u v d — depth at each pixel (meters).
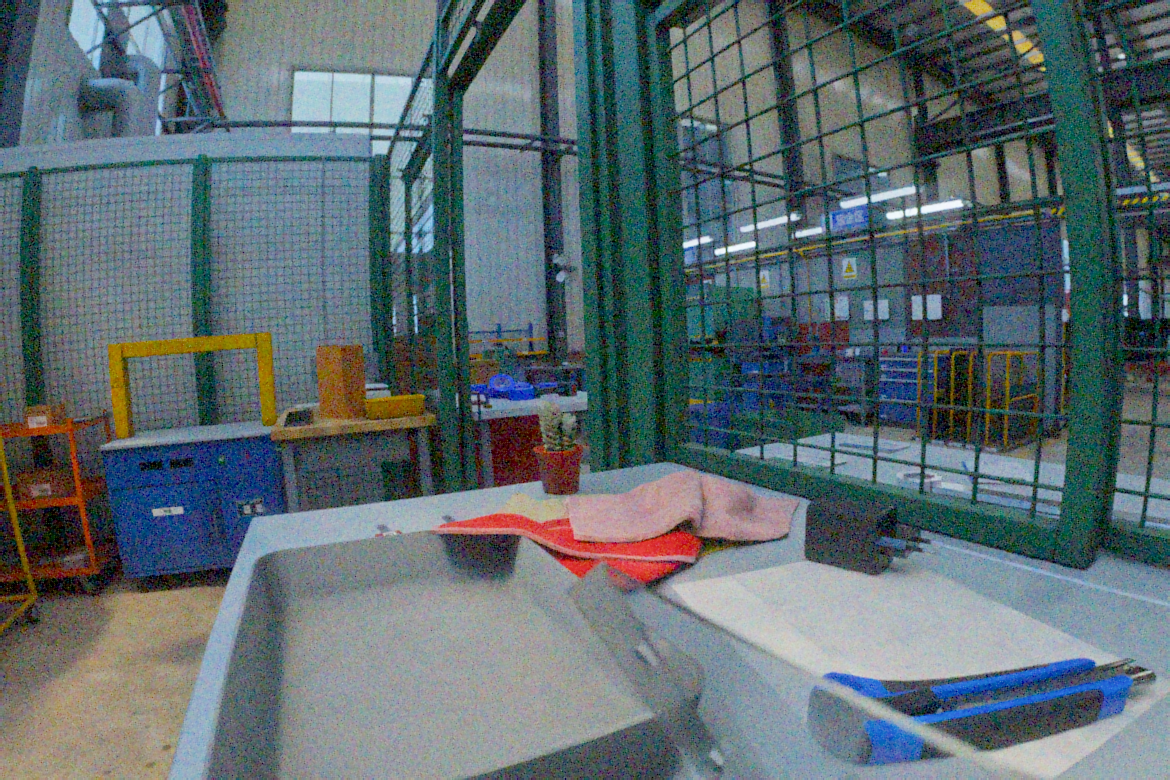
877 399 0.462
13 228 2.237
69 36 3.953
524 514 0.503
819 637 0.275
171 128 8.447
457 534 0.374
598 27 0.799
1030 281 5.244
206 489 2.423
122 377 2.364
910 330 6.779
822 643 0.269
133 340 2.777
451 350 1.952
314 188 3.214
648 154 0.715
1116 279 0.295
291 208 3.162
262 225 3.089
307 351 3.292
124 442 2.267
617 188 0.829
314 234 3.246
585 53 0.824
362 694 0.232
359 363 2.080
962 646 0.243
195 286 2.804
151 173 2.723
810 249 8.043
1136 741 0.146
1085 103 0.263
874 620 0.285
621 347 0.853
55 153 2.405
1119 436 0.311
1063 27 0.261
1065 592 0.276
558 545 0.360
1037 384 5.104
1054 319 5.043
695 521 0.398
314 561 0.330
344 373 2.024
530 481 3.056
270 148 3.054
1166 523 0.326
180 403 2.942
